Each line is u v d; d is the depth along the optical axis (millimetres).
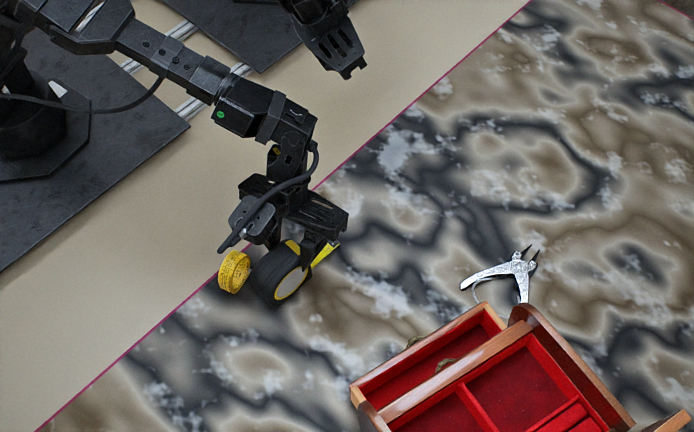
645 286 1059
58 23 817
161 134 1177
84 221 1123
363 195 1144
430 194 1144
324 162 1178
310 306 1046
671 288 1057
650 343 1013
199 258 1088
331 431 953
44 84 1126
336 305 1047
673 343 1013
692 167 1168
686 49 1303
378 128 1213
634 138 1199
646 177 1159
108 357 1008
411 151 1188
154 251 1095
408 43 1313
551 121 1218
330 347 1014
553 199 1138
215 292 1058
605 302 1046
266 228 865
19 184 1128
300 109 886
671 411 963
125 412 967
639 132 1205
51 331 1028
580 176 1160
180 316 1039
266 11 1321
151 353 1010
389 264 1081
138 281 1069
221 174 1167
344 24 927
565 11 1353
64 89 1216
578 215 1123
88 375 995
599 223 1115
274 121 849
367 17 1348
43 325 1033
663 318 1032
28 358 1007
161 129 1182
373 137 1203
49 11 814
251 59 1260
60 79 1240
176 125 1186
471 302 1048
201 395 979
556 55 1296
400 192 1146
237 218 864
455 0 1371
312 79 1270
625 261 1080
